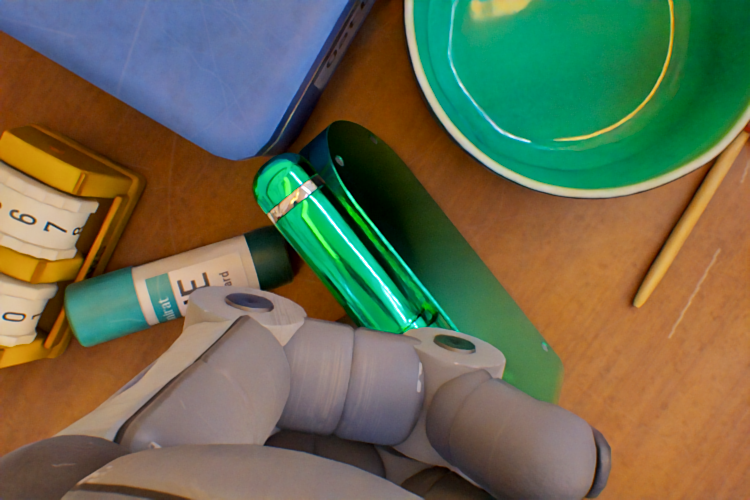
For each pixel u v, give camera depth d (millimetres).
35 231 282
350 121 305
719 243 326
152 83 254
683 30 294
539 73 298
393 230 278
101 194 303
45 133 318
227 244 310
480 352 114
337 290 255
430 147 327
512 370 285
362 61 325
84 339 297
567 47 297
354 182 277
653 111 296
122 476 56
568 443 96
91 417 74
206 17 252
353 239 253
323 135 284
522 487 96
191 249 334
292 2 251
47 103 331
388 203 288
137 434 69
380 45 324
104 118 331
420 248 286
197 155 331
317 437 119
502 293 320
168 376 86
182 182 332
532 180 255
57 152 294
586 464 97
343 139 291
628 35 296
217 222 333
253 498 51
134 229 334
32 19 254
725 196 324
